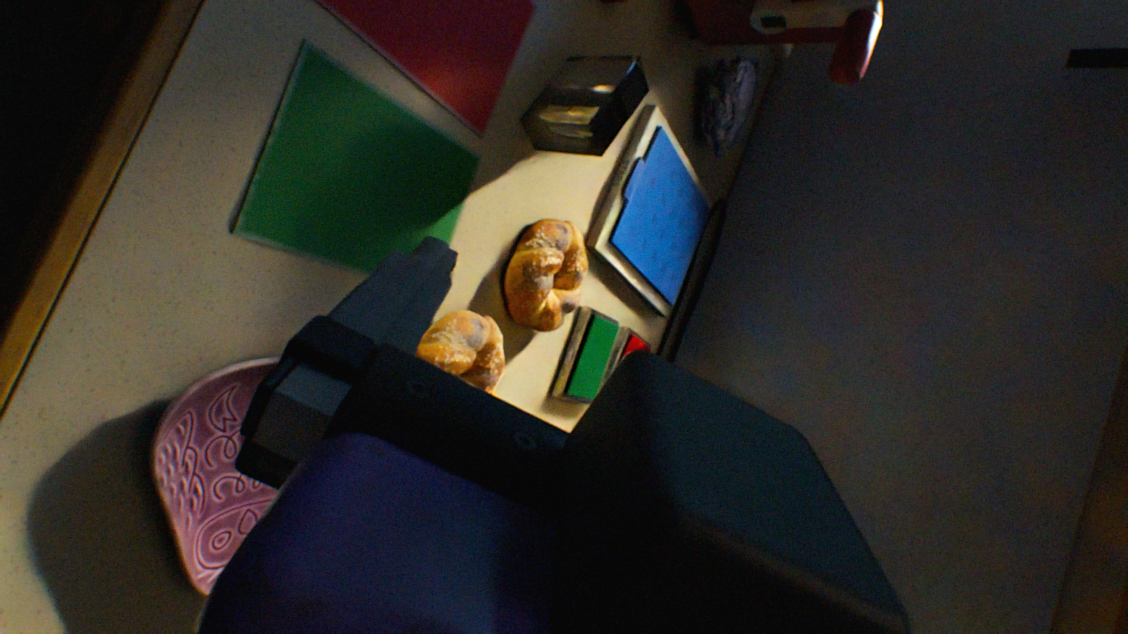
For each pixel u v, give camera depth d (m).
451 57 0.371
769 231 0.747
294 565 0.055
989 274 0.612
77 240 0.246
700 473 0.063
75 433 0.262
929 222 0.656
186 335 0.288
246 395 0.311
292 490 0.064
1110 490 0.445
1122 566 0.369
